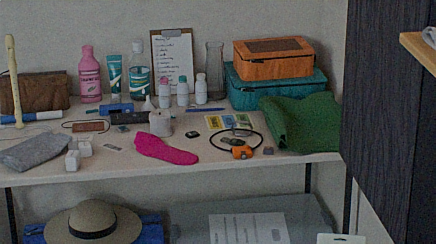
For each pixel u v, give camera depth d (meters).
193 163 2.600
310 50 2.949
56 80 2.927
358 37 2.317
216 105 3.000
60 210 3.306
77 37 3.017
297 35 3.144
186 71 3.080
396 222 2.111
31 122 2.885
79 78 2.991
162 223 3.403
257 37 3.123
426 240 2.066
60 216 3.214
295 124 2.807
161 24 3.044
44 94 2.927
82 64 2.965
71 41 3.020
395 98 2.049
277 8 3.086
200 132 2.805
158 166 2.594
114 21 3.013
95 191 3.294
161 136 2.771
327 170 3.208
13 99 2.920
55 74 2.948
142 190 3.324
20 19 2.957
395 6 2.000
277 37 3.074
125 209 3.259
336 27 2.945
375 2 2.155
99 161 2.626
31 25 2.973
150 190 3.330
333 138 2.715
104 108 2.915
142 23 3.032
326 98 2.824
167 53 3.063
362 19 2.270
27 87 2.905
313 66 3.058
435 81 1.878
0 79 2.916
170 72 3.072
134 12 3.010
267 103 2.826
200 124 2.861
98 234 3.057
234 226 3.097
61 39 3.011
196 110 2.948
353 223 2.918
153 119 2.751
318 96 2.843
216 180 3.356
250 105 2.944
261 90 2.924
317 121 2.809
